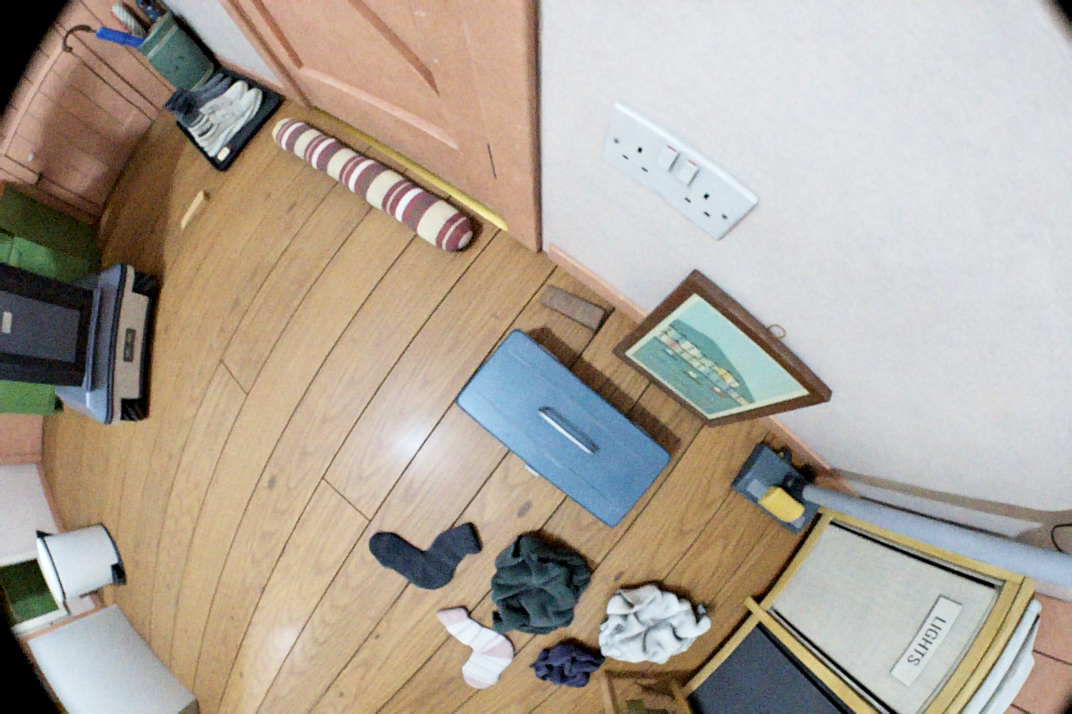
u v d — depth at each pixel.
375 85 0.542
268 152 0.784
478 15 0.234
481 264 0.780
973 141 0.093
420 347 0.760
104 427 0.671
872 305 0.273
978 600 0.230
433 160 0.696
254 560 0.690
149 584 0.631
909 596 0.366
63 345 0.336
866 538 0.551
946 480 0.356
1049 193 0.060
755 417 0.610
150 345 0.717
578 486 0.649
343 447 0.734
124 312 0.574
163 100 0.755
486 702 0.691
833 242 0.255
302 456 0.726
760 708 0.452
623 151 0.330
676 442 0.767
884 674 0.299
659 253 0.488
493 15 0.227
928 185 0.143
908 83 0.103
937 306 0.205
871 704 0.275
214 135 0.711
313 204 0.776
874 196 0.187
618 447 0.658
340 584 0.703
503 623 0.644
